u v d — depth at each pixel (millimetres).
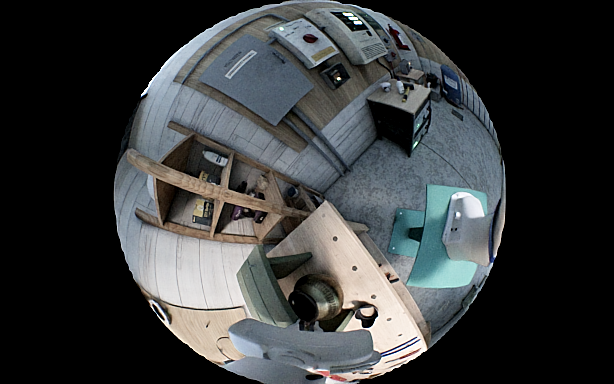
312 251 396
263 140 731
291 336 70
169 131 268
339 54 384
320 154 1064
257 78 337
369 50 271
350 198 1285
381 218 1005
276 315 149
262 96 426
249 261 258
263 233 692
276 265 270
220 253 470
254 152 760
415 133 656
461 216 111
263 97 432
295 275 404
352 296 252
